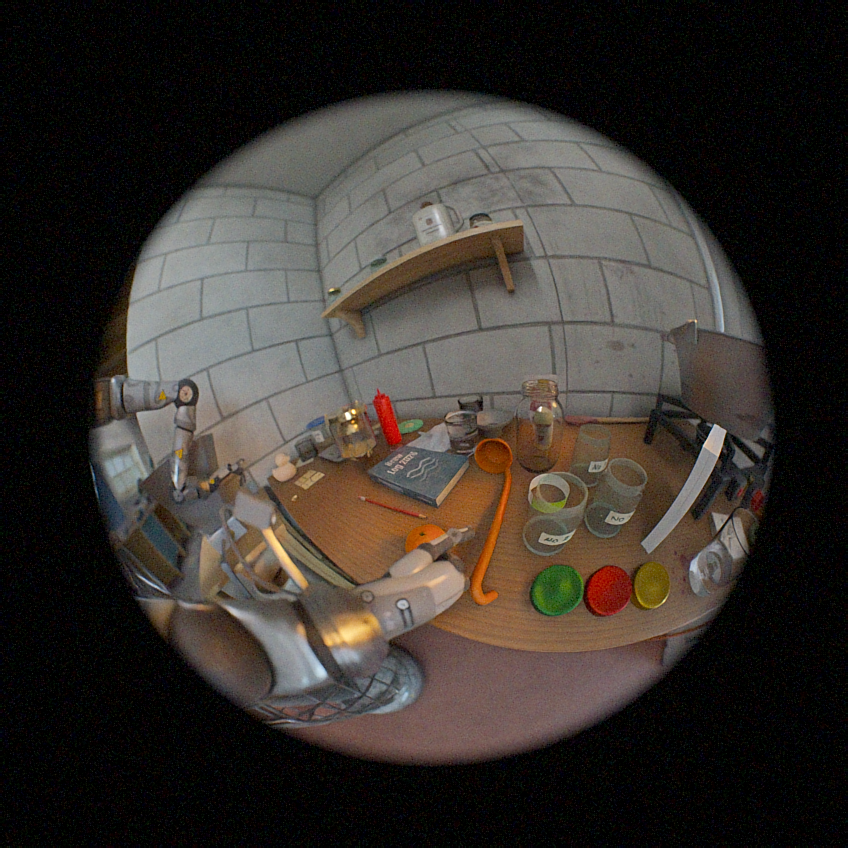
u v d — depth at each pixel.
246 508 0.055
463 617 0.120
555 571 0.129
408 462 0.410
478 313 0.487
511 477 0.322
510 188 0.165
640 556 0.079
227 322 0.309
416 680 0.180
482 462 0.366
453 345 0.575
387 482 0.364
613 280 0.212
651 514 0.112
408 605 0.069
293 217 0.303
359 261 0.535
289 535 0.326
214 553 0.159
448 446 0.489
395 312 0.602
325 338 0.774
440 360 0.624
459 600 0.142
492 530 0.203
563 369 0.440
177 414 0.098
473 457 0.417
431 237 0.308
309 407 0.738
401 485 0.337
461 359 0.587
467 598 0.142
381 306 0.612
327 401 0.828
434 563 0.104
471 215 0.237
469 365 0.584
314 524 0.290
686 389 0.090
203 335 0.227
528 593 0.125
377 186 0.260
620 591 0.060
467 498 0.303
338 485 0.415
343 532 0.269
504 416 0.494
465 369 0.598
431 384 0.691
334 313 0.583
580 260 0.238
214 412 0.333
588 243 0.186
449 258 0.368
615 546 0.117
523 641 0.072
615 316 0.269
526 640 0.072
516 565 0.165
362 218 0.393
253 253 0.260
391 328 0.644
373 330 0.688
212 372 0.305
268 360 0.527
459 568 0.103
